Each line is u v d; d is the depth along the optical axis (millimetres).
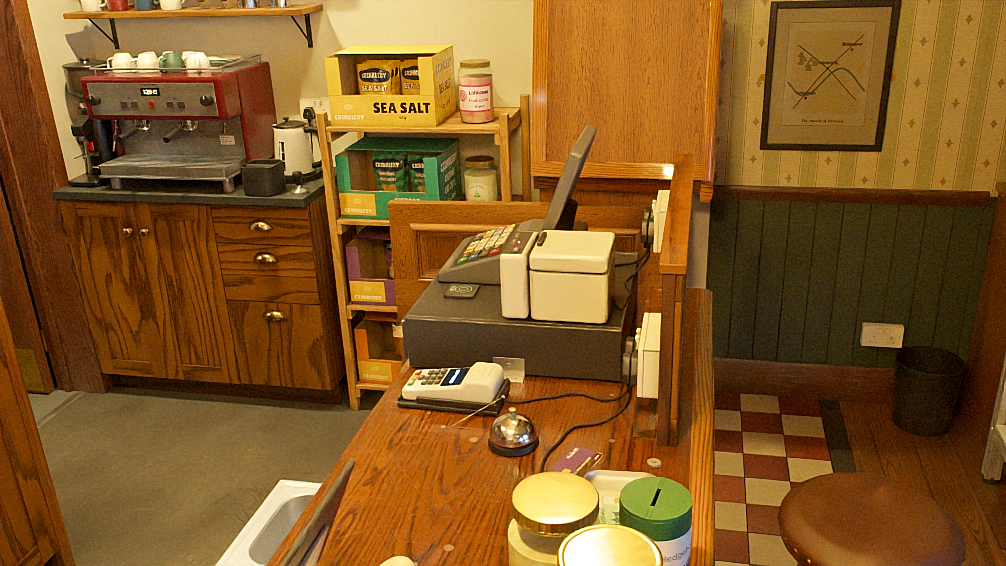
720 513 2896
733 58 3141
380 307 3392
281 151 3371
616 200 2983
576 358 1612
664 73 2789
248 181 3235
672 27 2758
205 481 3172
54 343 3746
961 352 3375
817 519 1662
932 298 3319
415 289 3175
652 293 2001
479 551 1198
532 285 1585
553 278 1569
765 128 3190
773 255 3385
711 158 2761
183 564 2757
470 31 3302
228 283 3450
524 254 1577
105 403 3732
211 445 3394
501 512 1276
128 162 3392
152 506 3044
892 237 3264
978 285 3264
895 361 3445
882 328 3370
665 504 1028
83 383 3814
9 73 3301
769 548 2728
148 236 3445
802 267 3379
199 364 3644
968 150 3092
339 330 3598
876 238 3278
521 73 3322
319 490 1342
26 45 3268
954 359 3296
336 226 3291
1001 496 2927
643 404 1545
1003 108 3017
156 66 3322
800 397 3569
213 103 3185
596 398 1561
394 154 3440
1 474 2451
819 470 3101
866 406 3489
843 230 3292
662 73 2790
